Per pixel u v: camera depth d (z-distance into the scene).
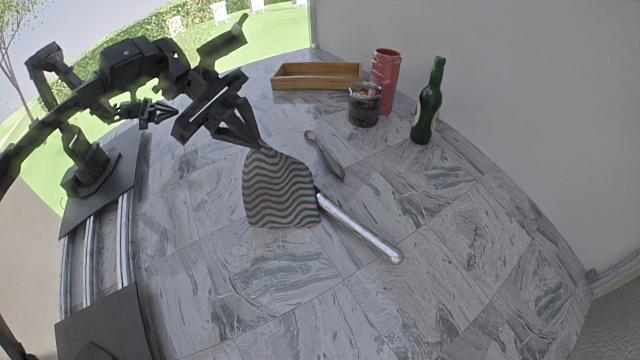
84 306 0.231
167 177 0.477
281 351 0.270
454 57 0.451
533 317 0.258
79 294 0.266
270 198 0.377
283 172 0.362
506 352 0.233
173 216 0.409
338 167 0.451
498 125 0.436
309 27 0.908
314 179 0.462
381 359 0.260
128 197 0.414
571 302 0.250
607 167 0.199
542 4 0.181
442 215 0.404
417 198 0.429
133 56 0.153
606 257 0.220
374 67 0.495
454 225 0.389
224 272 0.343
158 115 0.497
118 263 0.304
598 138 0.204
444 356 0.252
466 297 0.305
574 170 0.283
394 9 0.513
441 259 0.351
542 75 0.273
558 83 0.248
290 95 0.677
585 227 0.278
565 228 0.336
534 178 0.393
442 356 0.252
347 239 0.381
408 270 0.343
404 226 0.393
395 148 0.517
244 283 0.333
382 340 0.278
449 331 0.275
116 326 0.224
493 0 0.269
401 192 0.439
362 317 0.301
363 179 0.460
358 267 0.350
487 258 0.343
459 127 0.552
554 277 0.294
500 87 0.383
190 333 0.273
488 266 0.334
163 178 0.476
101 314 0.229
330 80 0.654
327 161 0.470
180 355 0.247
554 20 0.180
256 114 0.616
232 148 0.529
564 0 0.132
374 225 0.396
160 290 0.311
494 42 0.334
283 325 0.294
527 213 0.395
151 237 0.376
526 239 0.357
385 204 0.422
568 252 0.321
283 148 0.521
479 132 0.498
